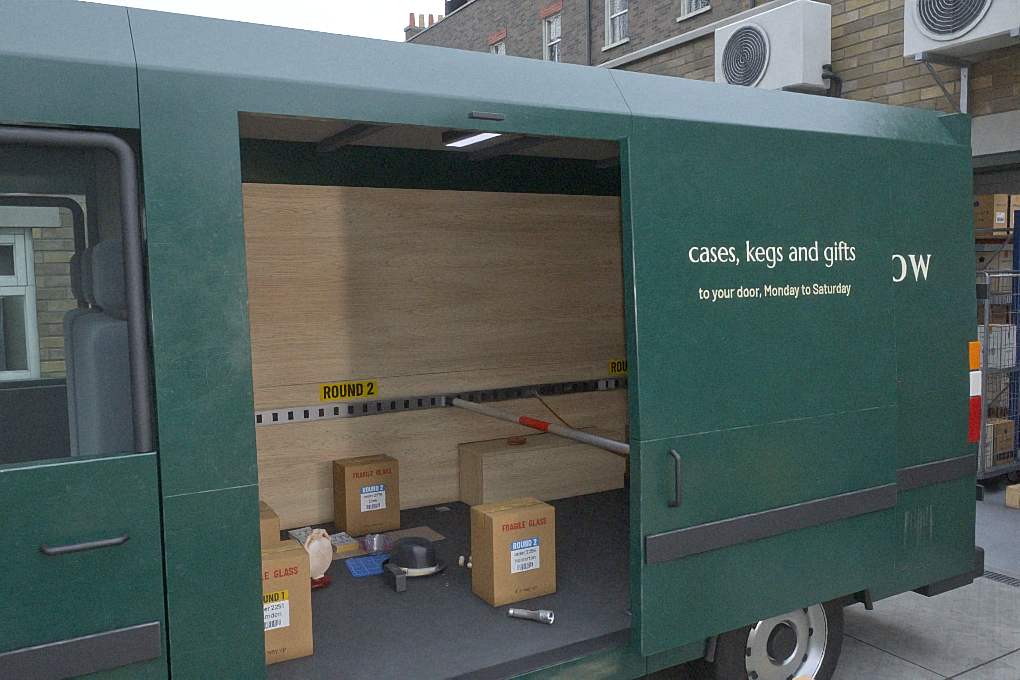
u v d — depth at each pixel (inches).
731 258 110.85
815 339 118.82
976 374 145.91
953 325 143.08
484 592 125.98
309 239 160.47
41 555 76.28
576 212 189.91
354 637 114.05
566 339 192.64
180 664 82.87
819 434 119.50
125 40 81.14
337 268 163.87
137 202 80.32
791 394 116.46
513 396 186.35
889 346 126.83
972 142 195.79
